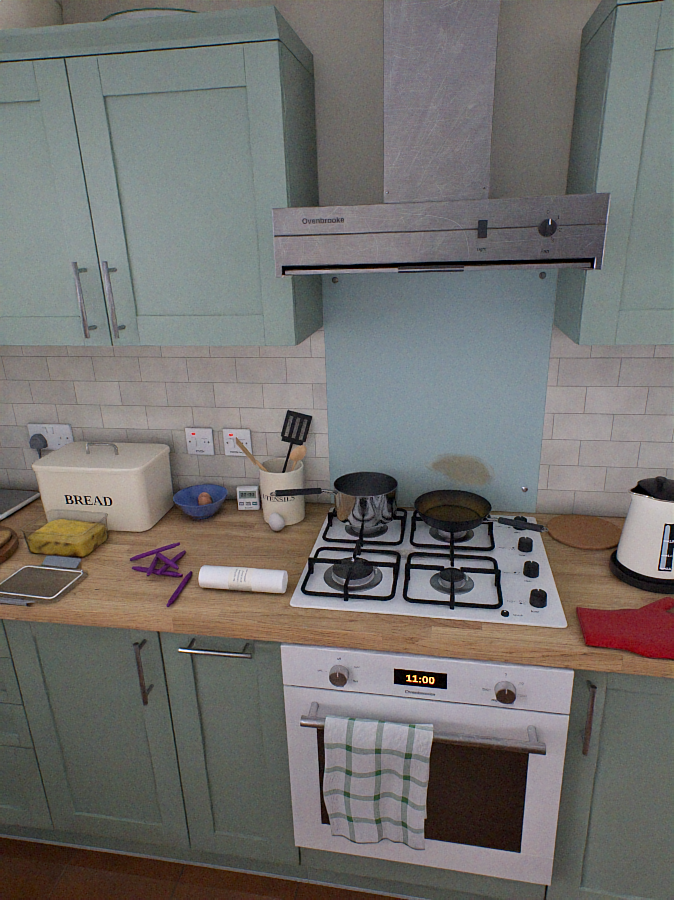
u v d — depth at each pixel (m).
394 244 1.119
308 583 1.418
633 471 1.649
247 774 1.507
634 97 1.098
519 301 1.552
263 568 1.500
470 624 1.262
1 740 1.608
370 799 1.289
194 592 1.409
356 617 1.297
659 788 1.305
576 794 1.339
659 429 1.600
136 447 1.803
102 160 1.298
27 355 1.852
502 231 1.080
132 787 1.595
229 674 1.409
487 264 1.128
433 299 1.587
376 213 1.107
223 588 1.399
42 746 1.589
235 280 1.343
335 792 1.308
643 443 1.619
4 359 1.871
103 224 1.345
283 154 1.231
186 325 1.391
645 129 1.117
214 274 1.347
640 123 1.109
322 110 1.490
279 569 1.493
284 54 1.203
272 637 1.291
